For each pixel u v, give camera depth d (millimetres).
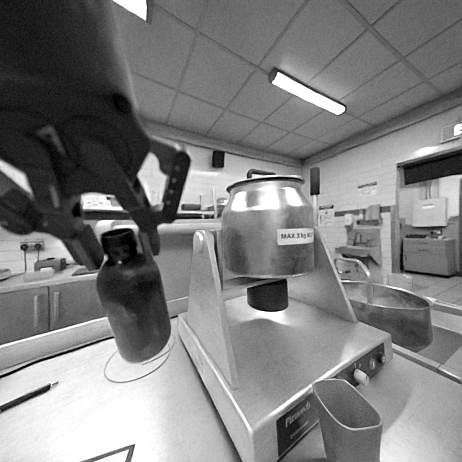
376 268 2974
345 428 233
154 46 1559
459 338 902
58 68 74
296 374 335
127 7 1269
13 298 1381
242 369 347
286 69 1800
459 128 2278
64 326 1510
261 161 3446
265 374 336
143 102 2150
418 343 677
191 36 1490
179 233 990
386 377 429
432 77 2094
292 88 1933
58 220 127
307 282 615
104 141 107
